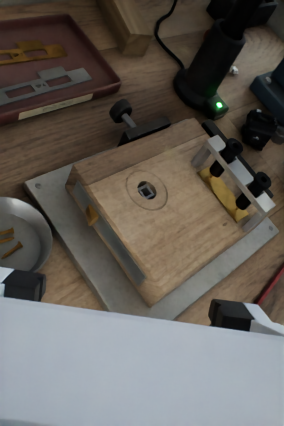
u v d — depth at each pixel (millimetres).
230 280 554
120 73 680
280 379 66
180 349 70
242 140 718
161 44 757
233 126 733
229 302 130
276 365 71
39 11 676
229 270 547
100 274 467
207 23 882
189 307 507
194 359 68
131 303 464
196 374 63
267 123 702
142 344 70
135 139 541
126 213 472
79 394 54
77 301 452
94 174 482
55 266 463
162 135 564
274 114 797
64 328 71
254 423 54
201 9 903
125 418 51
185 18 855
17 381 54
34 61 606
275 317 553
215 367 66
